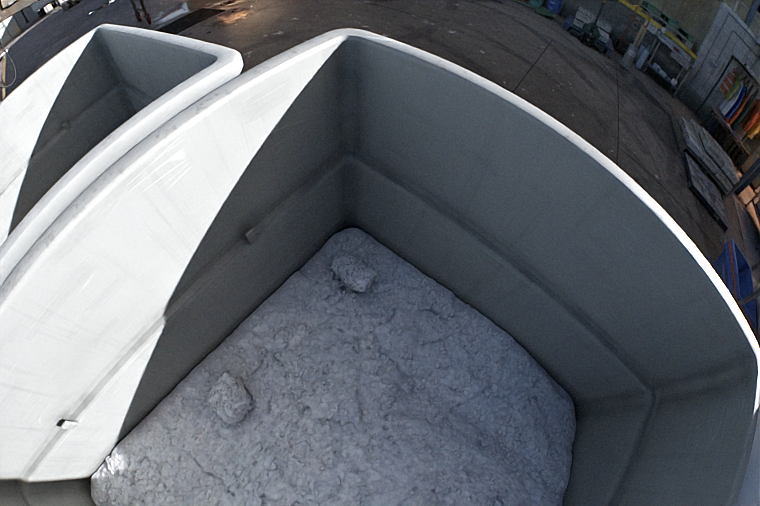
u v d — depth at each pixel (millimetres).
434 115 491
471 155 496
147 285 492
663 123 2204
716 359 237
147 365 583
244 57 2510
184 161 407
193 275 584
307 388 718
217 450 650
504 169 462
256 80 410
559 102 2129
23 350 314
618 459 390
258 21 2992
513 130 397
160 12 3927
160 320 562
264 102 451
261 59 2457
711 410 215
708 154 1575
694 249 244
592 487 403
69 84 854
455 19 2951
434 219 671
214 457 638
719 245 1374
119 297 449
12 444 336
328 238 933
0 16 1587
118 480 585
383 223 834
